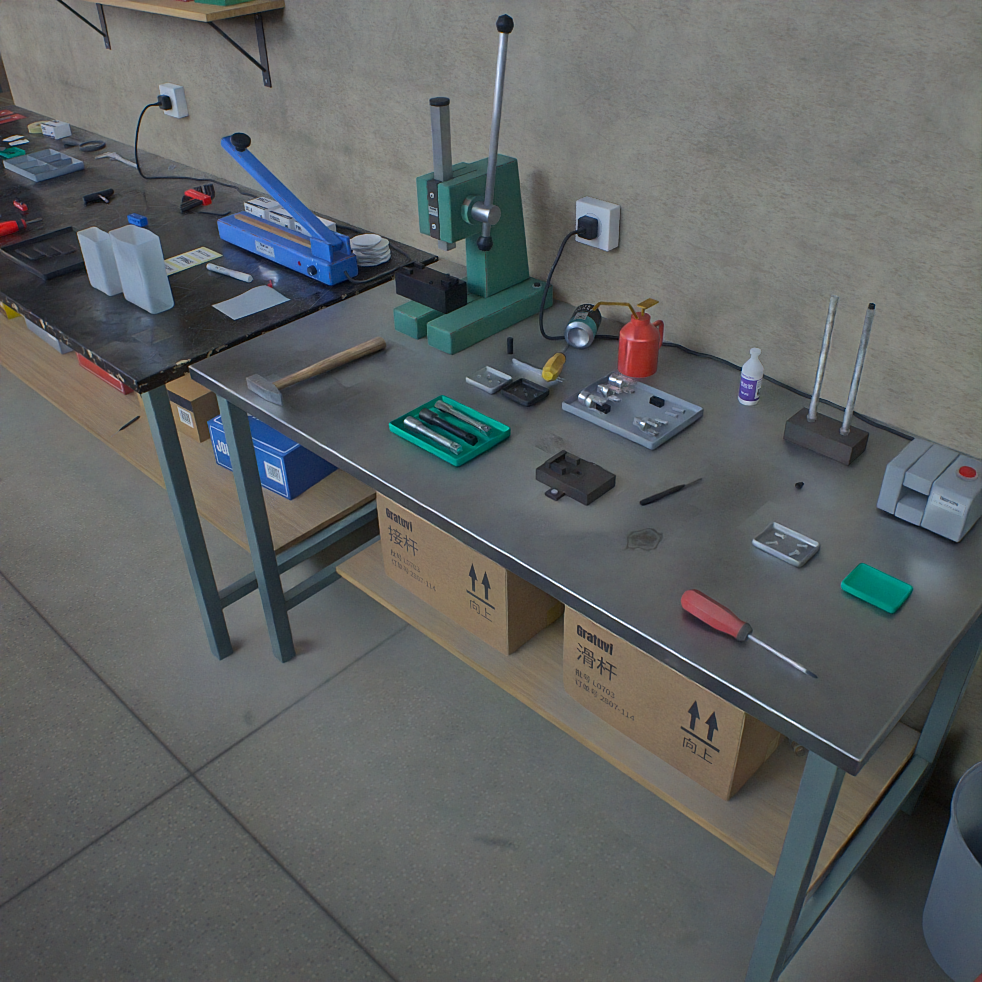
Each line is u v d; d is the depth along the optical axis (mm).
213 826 1958
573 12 1727
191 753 2111
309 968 1711
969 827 1715
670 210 1775
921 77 1363
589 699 1919
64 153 3080
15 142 3186
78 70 3161
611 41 1699
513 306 1954
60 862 1892
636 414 1685
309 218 2151
